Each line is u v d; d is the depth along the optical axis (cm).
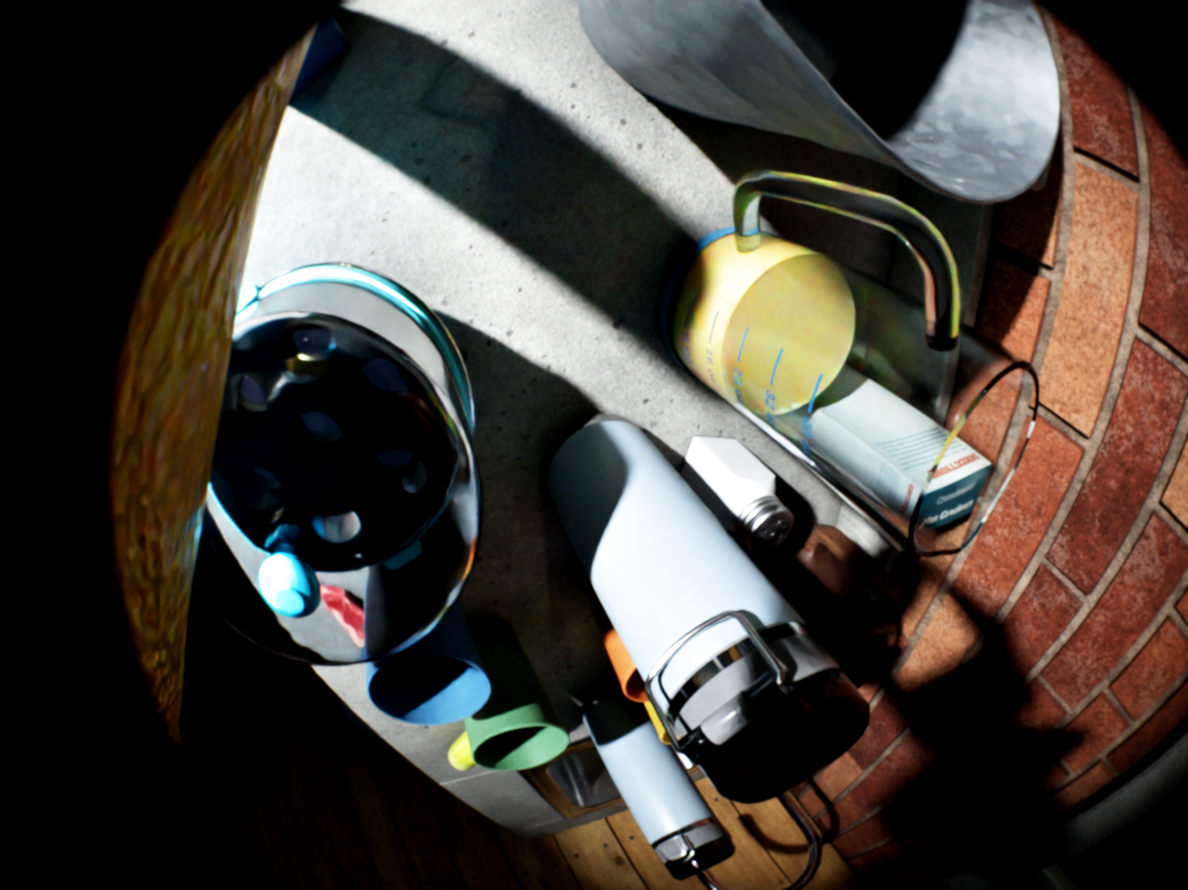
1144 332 20.8
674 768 46.4
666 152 25.5
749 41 9.9
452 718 26.7
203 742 63.0
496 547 36.2
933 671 51.0
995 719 41.8
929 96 20.3
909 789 59.3
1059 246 25.5
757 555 44.3
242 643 97.4
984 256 31.2
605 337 31.3
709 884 55.6
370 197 18.5
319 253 18.4
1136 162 13.7
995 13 11.4
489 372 28.6
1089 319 25.1
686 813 41.4
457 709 27.2
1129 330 22.2
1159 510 22.6
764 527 34.4
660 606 21.8
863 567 38.1
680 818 40.8
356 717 79.7
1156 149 10.5
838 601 40.1
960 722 47.3
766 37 9.1
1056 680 33.7
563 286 27.9
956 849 48.1
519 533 36.6
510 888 72.9
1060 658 33.3
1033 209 25.7
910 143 20.0
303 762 83.2
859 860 76.5
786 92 12.1
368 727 83.1
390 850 71.7
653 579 22.8
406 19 11.4
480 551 35.6
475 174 21.1
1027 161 16.3
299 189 15.2
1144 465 23.3
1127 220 17.9
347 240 19.1
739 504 35.6
